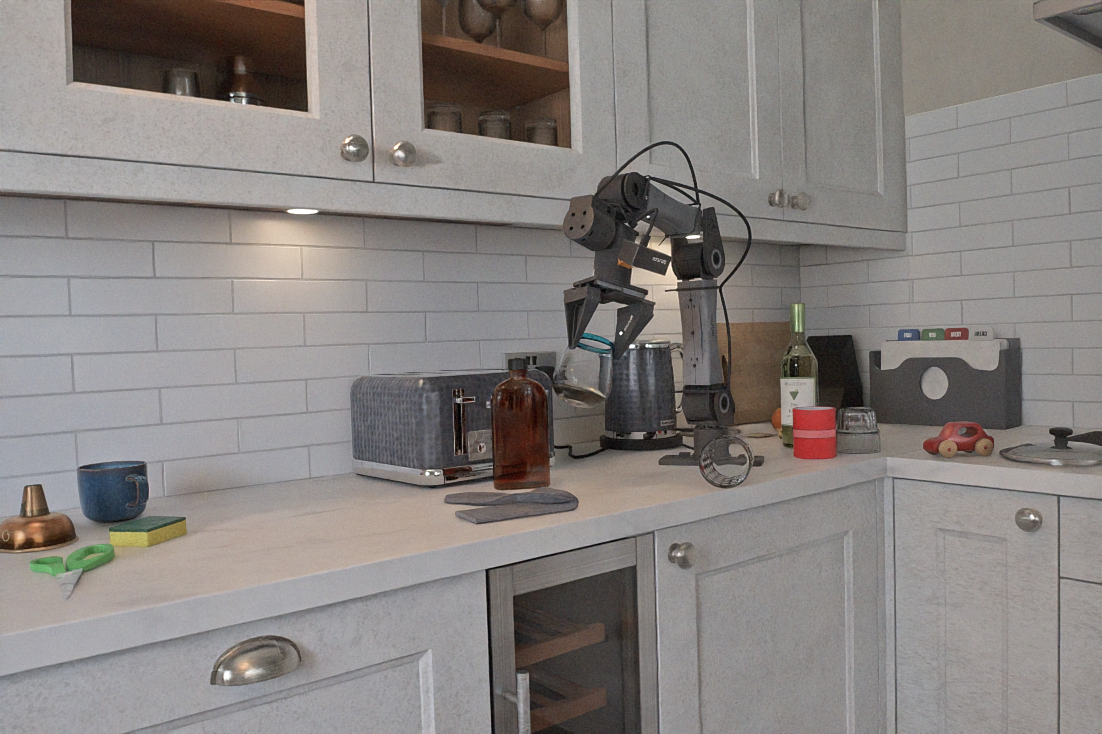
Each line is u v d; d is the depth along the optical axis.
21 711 0.791
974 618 1.570
